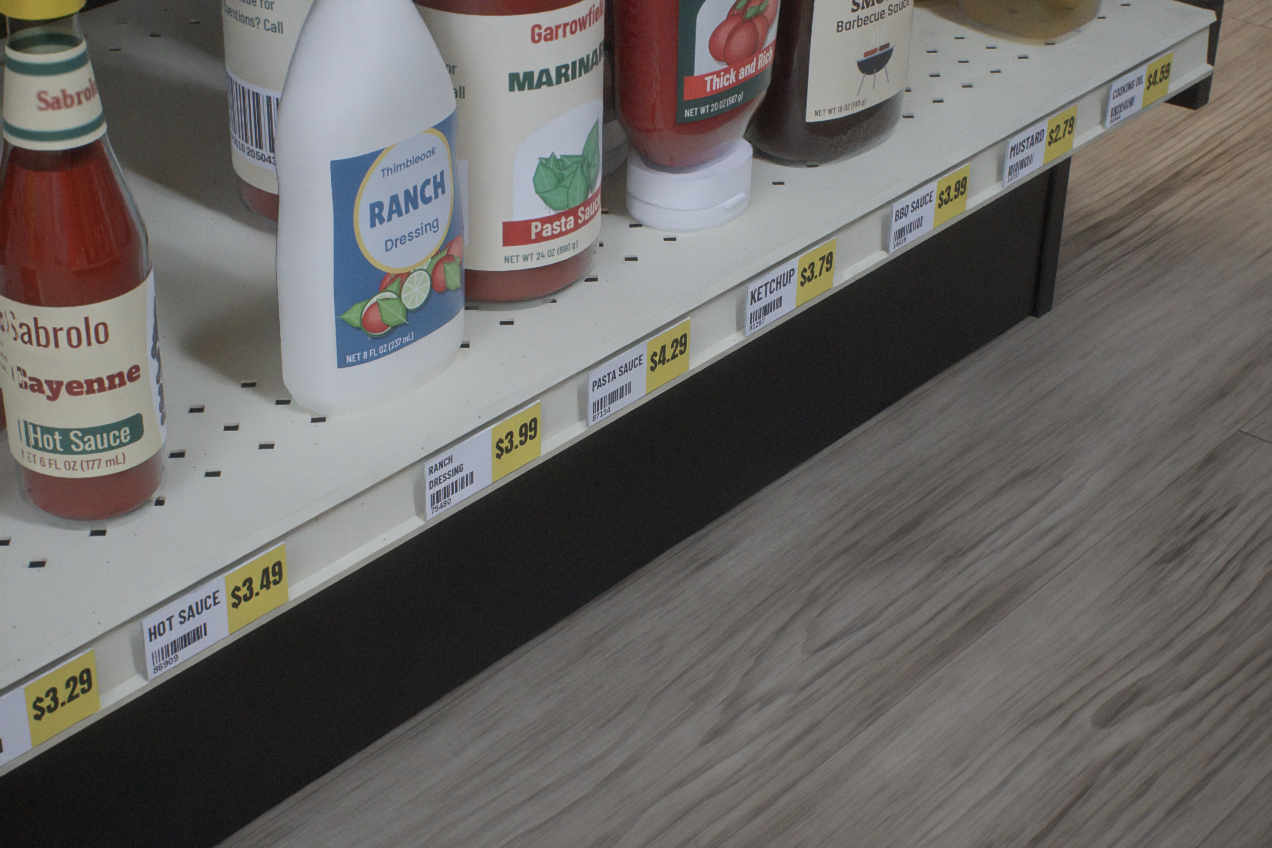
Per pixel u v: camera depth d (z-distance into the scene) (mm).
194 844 974
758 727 1067
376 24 812
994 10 1248
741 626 1134
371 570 1001
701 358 978
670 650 1116
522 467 903
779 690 1091
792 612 1145
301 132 818
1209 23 1250
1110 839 1008
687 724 1068
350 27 811
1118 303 1429
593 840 999
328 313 847
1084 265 1472
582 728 1063
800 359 1216
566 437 922
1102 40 1215
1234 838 1011
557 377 907
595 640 1121
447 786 1026
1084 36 1219
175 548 796
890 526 1212
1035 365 1361
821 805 1022
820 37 1035
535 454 906
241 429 863
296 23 942
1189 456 1279
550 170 915
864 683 1098
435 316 882
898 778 1039
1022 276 1381
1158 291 1444
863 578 1171
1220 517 1228
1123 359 1370
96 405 776
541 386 901
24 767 880
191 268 971
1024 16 1241
